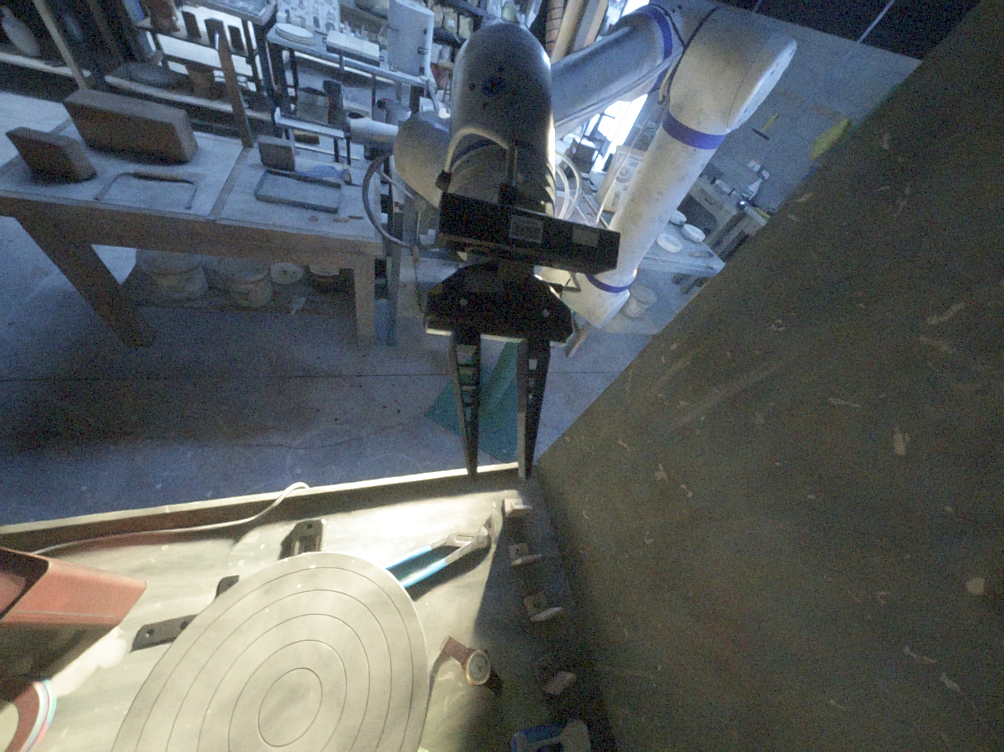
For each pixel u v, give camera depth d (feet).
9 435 3.980
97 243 3.798
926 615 0.735
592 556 1.847
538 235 0.682
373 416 5.476
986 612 0.663
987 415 0.661
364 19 12.914
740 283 1.101
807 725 0.937
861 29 8.375
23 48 7.350
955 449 0.697
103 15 8.511
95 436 4.219
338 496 1.987
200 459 4.399
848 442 0.853
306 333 6.079
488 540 2.052
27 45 7.337
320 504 1.935
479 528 2.110
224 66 4.208
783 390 0.987
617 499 1.657
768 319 1.024
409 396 5.904
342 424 5.243
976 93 0.671
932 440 0.725
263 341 5.725
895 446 0.777
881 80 8.052
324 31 8.865
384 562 1.854
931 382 0.726
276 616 1.304
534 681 1.729
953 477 0.700
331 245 4.329
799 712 0.954
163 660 1.155
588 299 3.467
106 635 1.408
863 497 0.828
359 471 4.889
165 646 1.439
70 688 1.302
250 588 1.331
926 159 0.731
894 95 0.776
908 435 0.758
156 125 3.930
